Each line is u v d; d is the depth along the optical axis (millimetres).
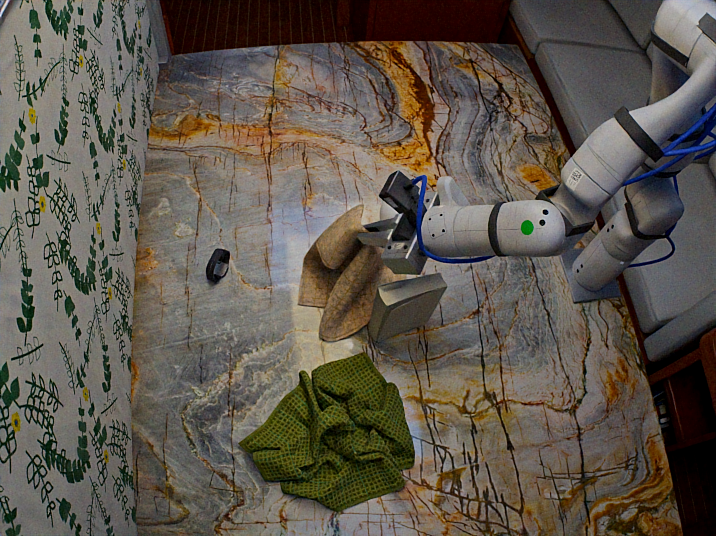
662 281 1486
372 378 951
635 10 2019
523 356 997
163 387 915
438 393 952
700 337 1259
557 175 1220
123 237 956
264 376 943
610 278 1009
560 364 994
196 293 1008
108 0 838
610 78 1927
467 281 1065
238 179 1141
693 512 1579
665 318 1428
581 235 626
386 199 700
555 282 1080
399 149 1213
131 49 1020
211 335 971
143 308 983
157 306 988
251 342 971
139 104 1099
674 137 601
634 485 881
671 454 1688
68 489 566
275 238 1078
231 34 2548
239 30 2567
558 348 1010
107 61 861
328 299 966
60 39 635
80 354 690
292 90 1281
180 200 1105
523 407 949
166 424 884
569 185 575
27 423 496
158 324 971
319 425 833
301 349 973
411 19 2147
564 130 1899
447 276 1067
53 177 636
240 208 1106
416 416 929
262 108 1245
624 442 923
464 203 766
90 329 742
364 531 826
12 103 506
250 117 1229
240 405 914
